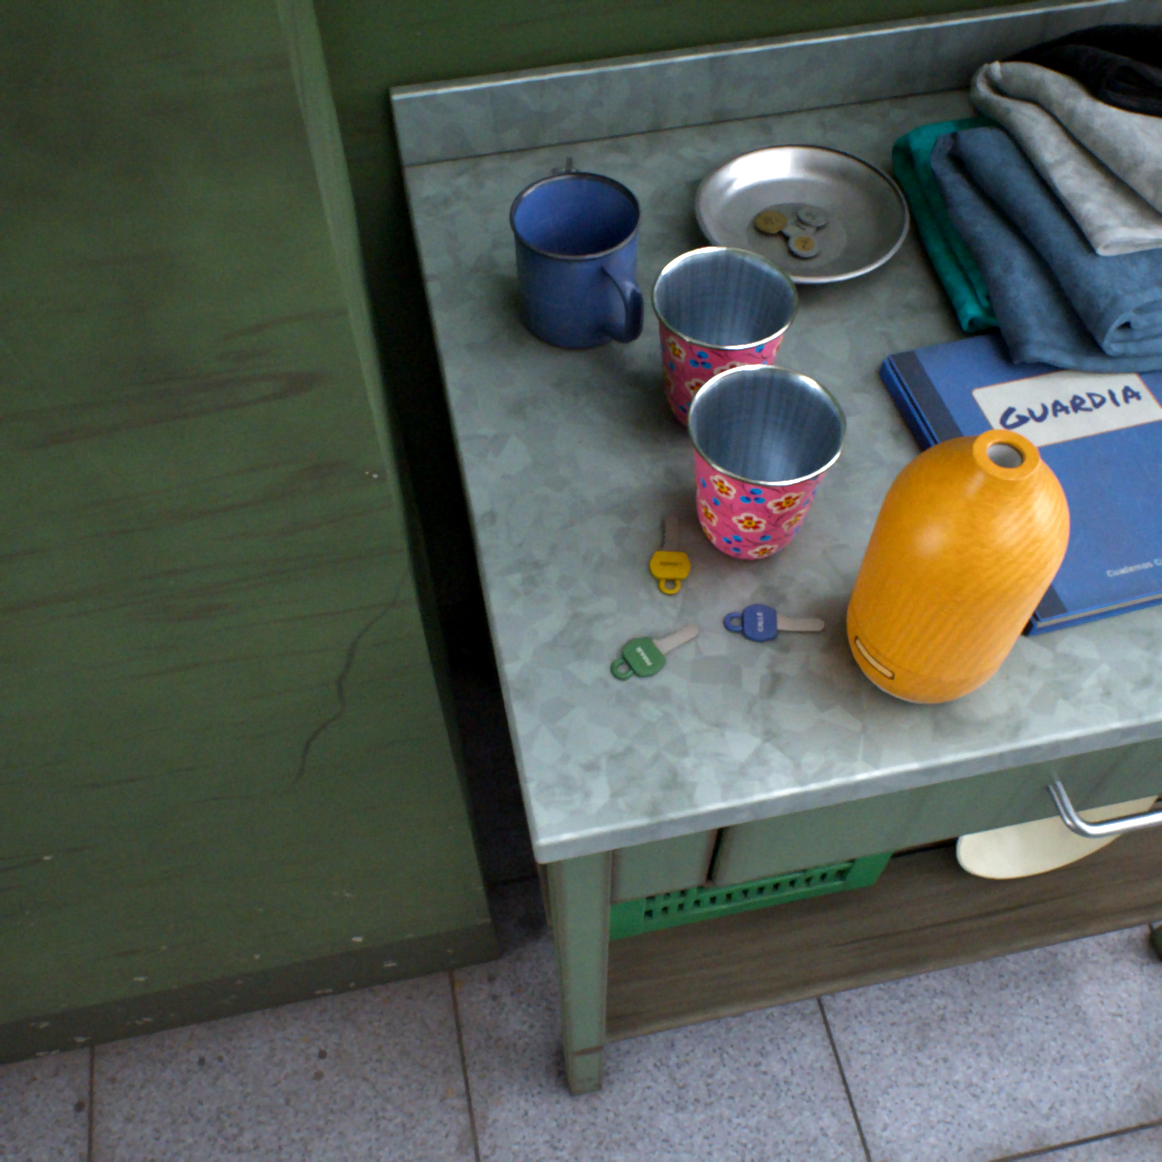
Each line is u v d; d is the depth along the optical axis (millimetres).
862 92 912
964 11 884
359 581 660
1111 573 650
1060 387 728
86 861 889
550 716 623
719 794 597
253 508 589
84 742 744
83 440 526
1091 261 717
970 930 1113
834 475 712
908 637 567
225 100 406
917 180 843
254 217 448
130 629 653
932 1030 1274
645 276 813
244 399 526
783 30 874
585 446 728
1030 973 1307
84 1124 1233
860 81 903
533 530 692
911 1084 1244
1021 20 888
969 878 1141
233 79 401
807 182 856
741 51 861
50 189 421
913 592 541
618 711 624
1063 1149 1207
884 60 892
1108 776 710
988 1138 1214
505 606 663
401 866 1029
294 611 671
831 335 779
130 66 390
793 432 660
